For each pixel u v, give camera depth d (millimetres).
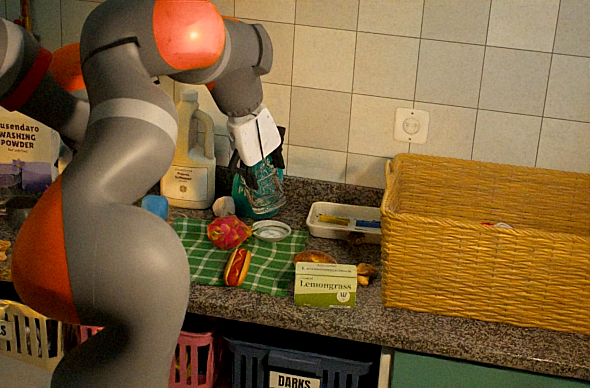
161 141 1511
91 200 1421
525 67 2362
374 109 2482
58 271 1365
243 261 2242
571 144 2401
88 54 1605
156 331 1412
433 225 2031
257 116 2112
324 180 2576
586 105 2361
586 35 2304
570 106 2370
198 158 2494
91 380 1439
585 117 2371
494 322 2107
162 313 1404
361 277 2223
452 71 2404
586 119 2372
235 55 1894
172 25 1597
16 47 1694
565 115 2380
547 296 2058
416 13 2375
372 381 2308
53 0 2573
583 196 2312
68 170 1461
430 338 2034
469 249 2039
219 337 2361
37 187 2581
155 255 1381
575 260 2009
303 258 2256
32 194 2571
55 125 1791
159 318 1405
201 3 1624
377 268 2265
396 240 2060
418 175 2363
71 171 1454
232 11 2476
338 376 2319
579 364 1976
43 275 1371
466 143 2459
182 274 1419
